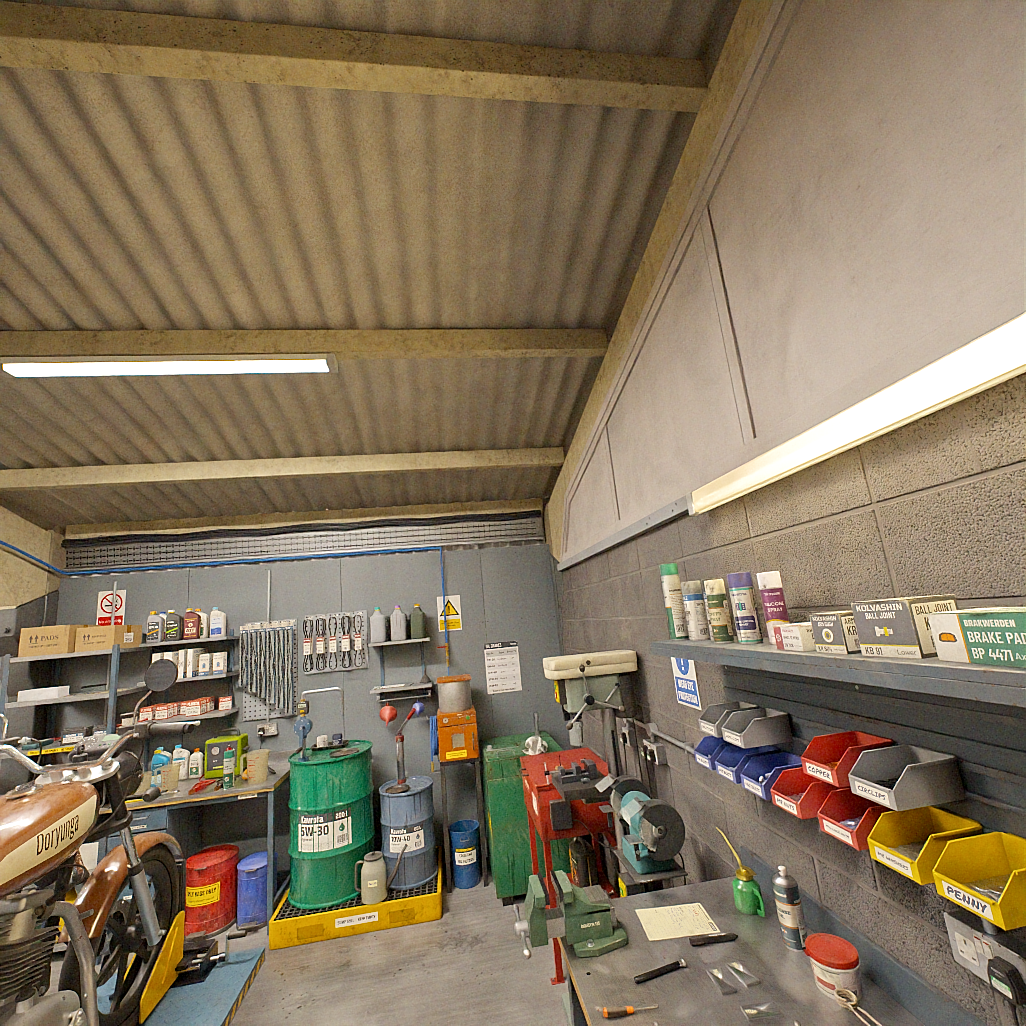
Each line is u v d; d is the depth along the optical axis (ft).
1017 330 2.511
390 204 6.691
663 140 6.244
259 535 13.628
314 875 10.266
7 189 5.870
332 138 5.860
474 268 7.589
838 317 3.906
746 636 4.431
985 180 2.836
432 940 9.528
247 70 4.802
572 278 8.127
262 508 13.636
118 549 13.211
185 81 5.229
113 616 12.651
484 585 14.188
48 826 4.129
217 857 10.750
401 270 7.591
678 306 6.363
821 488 4.162
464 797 12.926
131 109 5.335
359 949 9.462
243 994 6.094
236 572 13.367
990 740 2.942
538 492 14.835
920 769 3.052
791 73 4.230
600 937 4.583
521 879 10.528
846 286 3.814
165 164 5.839
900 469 3.444
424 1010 7.806
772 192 4.546
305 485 12.827
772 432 4.662
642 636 8.159
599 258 7.760
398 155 6.057
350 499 13.825
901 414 3.160
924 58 3.130
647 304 7.093
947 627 2.506
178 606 12.996
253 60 4.724
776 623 4.165
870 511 3.704
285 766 12.160
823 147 3.947
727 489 5.103
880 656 2.900
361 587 13.719
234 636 12.611
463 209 6.848
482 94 5.220
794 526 4.524
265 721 12.687
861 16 3.545
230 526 13.617
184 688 12.625
